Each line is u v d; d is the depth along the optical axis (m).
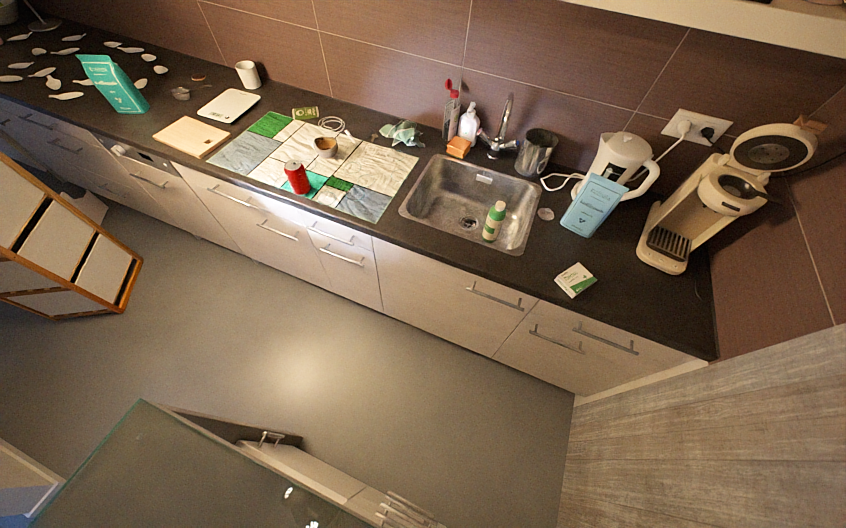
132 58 1.504
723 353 0.822
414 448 1.424
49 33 1.596
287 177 1.006
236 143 1.202
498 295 1.052
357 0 1.046
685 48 0.826
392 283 1.309
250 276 1.863
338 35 1.168
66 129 1.380
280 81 1.446
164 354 1.594
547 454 1.438
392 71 1.194
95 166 1.610
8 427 1.390
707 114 0.918
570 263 0.974
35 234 1.333
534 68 1.000
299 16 1.168
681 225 0.985
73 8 1.600
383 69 1.202
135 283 1.801
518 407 1.542
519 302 0.999
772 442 0.631
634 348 0.982
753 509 0.620
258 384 1.539
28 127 1.549
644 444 0.979
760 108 0.861
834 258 0.647
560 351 1.196
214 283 1.826
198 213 1.559
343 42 1.180
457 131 1.288
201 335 1.656
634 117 0.998
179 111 1.295
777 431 0.630
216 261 1.908
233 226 1.511
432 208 1.301
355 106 1.379
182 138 1.179
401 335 1.712
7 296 1.415
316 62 1.293
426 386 1.573
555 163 1.228
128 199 1.833
